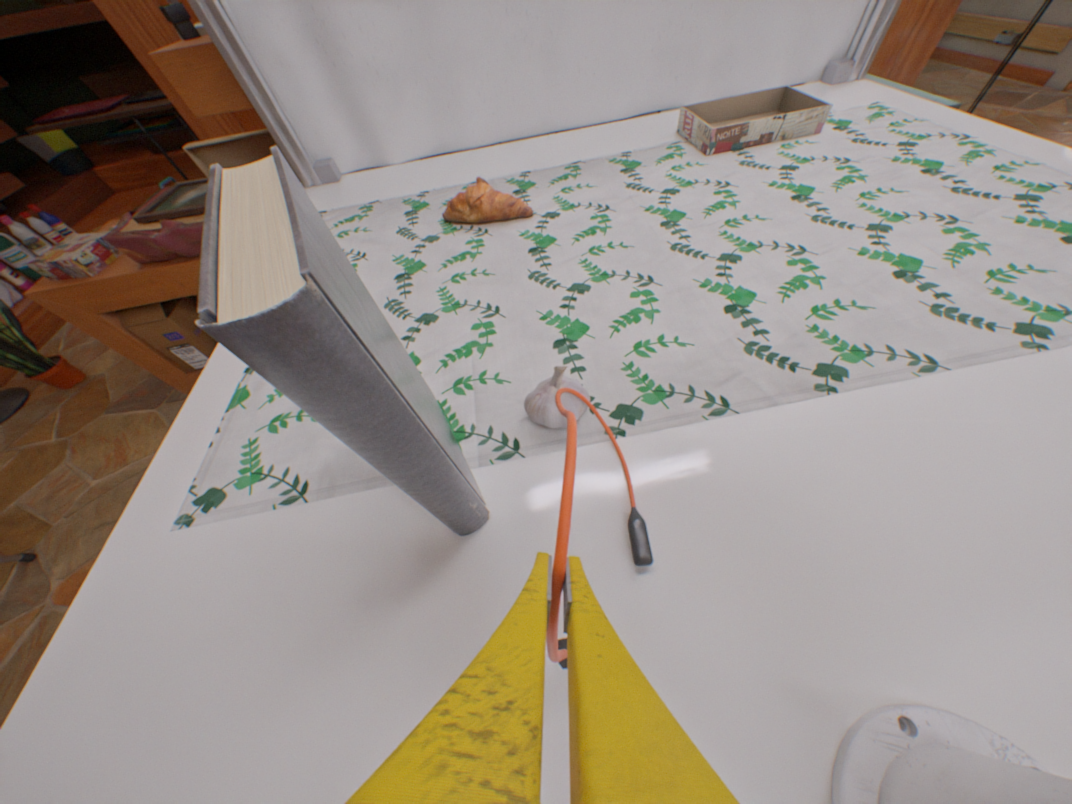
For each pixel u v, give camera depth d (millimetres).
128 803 218
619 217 559
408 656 246
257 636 264
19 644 1025
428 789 51
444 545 288
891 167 557
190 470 361
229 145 1158
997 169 521
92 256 1032
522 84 739
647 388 358
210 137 1865
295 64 658
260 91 646
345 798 208
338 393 133
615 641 80
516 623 82
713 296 427
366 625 260
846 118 682
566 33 689
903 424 306
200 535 317
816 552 256
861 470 287
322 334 116
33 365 1572
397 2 624
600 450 323
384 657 247
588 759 57
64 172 2623
